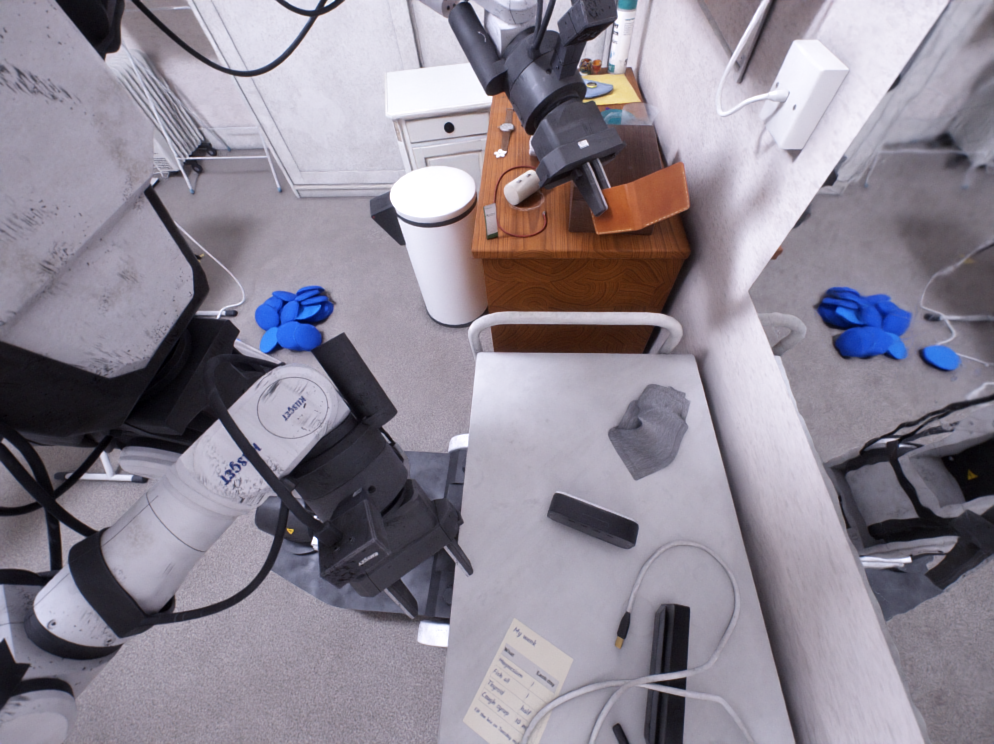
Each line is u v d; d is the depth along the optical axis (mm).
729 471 644
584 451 641
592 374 721
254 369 496
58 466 1447
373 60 1736
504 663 491
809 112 440
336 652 1115
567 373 724
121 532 273
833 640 417
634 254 765
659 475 616
